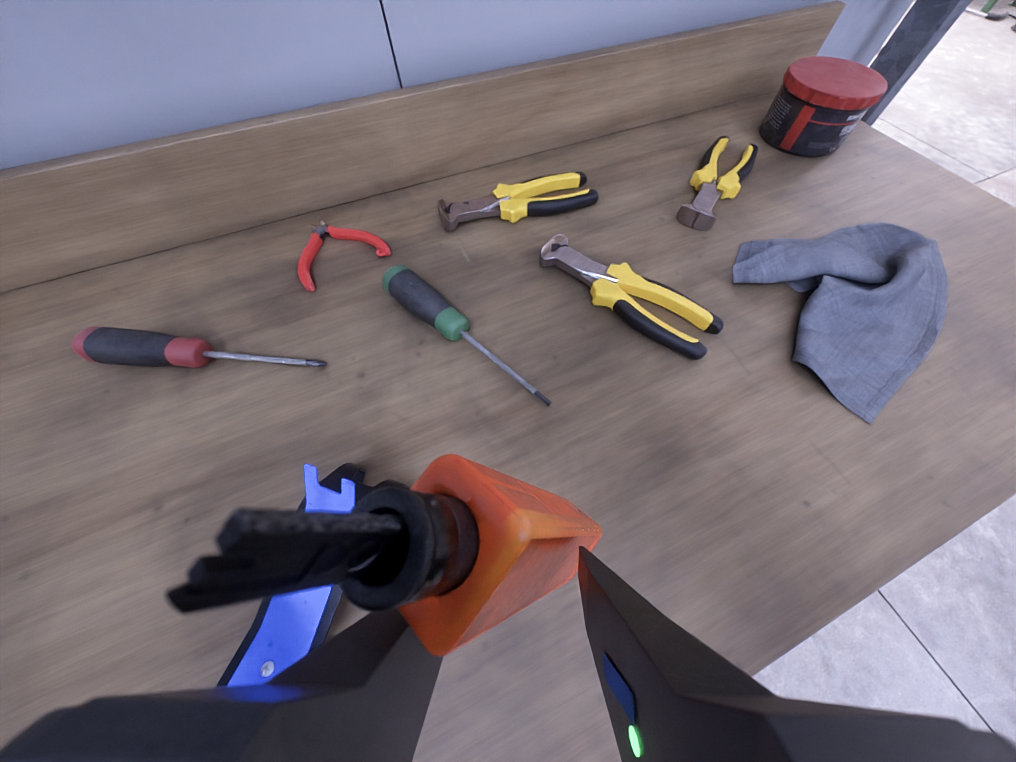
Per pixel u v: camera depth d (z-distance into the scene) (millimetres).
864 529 264
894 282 339
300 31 336
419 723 79
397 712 68
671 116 549
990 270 394
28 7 268
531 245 413
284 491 277
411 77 400
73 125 324
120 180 343
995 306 369
